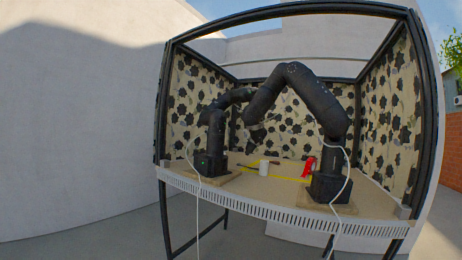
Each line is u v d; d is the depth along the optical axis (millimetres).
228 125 1389
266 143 1273
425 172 187
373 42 816
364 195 420
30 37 353
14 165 382
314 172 454
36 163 577
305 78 364
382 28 737
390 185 408
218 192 486
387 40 341
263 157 1186
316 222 326
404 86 332
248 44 2667
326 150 415
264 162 685
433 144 175
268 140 1260
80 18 701
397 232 199
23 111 457
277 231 1290
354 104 909
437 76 472
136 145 1529
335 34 996
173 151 851
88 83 970
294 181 624
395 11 192
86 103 986
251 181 611
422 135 211
